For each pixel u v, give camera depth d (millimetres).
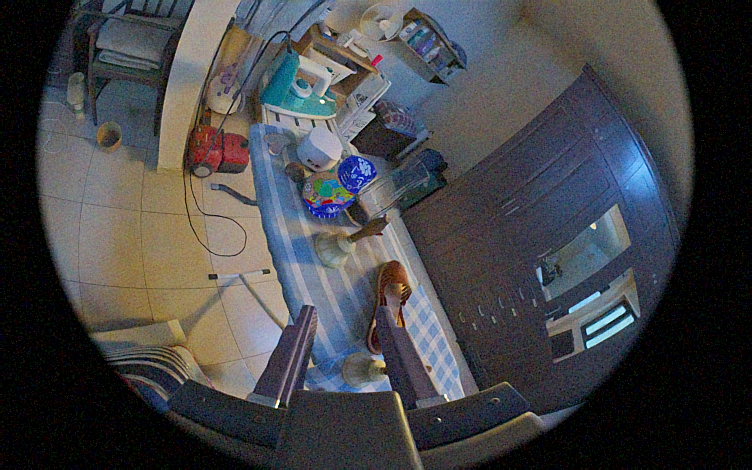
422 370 74
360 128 2316
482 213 1804
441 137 2835
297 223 432
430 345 424
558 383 722
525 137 1624
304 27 1166
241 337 736
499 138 2332
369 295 431
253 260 1089
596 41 1057
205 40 560
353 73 1676
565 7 1174
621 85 1014
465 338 1599
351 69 1764
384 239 584
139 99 951
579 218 1186
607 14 690
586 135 1215
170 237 790
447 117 2805
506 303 1461
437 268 1990
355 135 2391
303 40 1344
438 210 2092
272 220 394
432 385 60
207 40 565
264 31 1080
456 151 2680
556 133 1421
